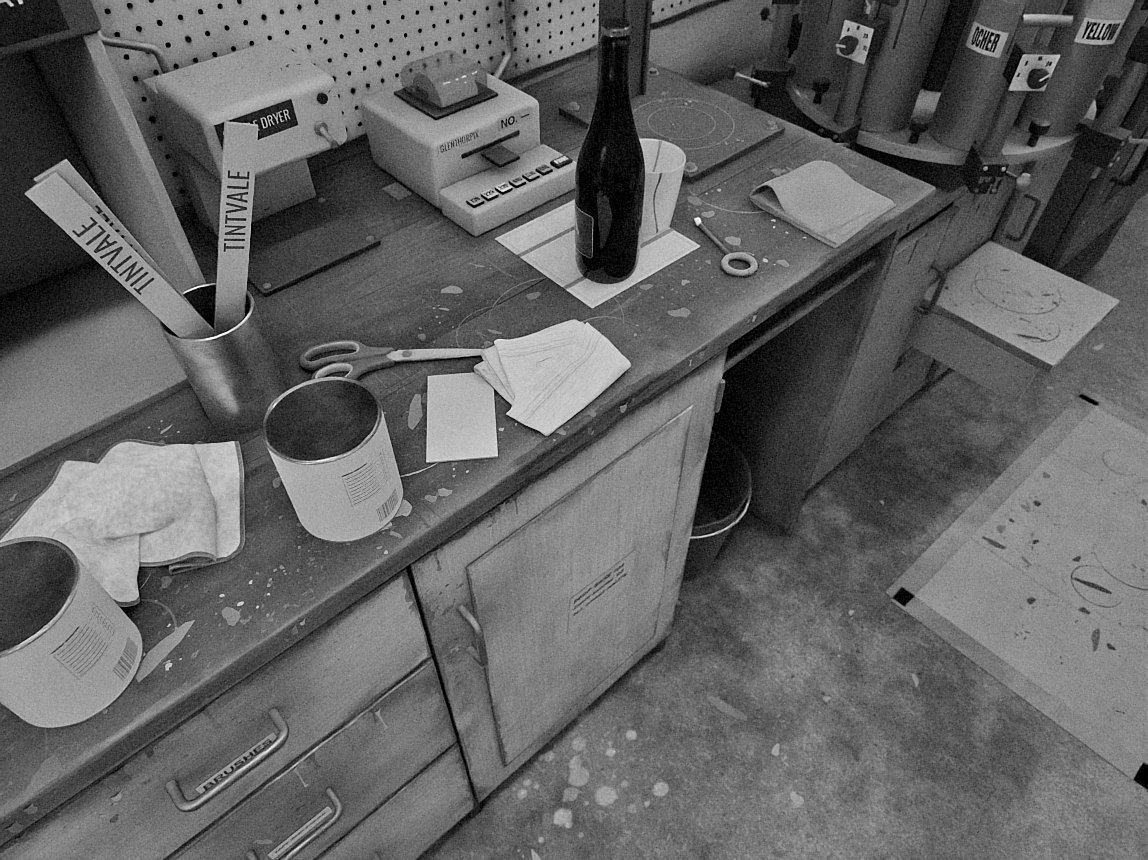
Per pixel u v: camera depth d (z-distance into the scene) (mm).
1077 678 1578
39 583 572
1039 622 1661
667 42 1552
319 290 982
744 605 1692
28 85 856
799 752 1485
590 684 1361
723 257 1023
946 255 1558
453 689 997
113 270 667
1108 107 1275
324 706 807
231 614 681
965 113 1262
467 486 774
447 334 925
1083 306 1545
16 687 562
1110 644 1626
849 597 1704
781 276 996
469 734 1121
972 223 1555
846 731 1511
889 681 1577
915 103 1336
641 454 975
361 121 1185
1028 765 1467
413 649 867
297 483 670
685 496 1169
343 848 1046
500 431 823
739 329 954
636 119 1249
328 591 697
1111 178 1782
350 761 917
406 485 775
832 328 1385
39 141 892
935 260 1471
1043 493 1888
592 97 1300
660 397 929
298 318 946
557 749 1491
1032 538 1802
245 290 766
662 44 1546
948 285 1592
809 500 1879
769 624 1662
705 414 1047
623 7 1173
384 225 1076
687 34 1578
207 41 979
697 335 922
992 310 1539
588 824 1402
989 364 1532
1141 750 1483
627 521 1065
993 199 1560
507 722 1189
